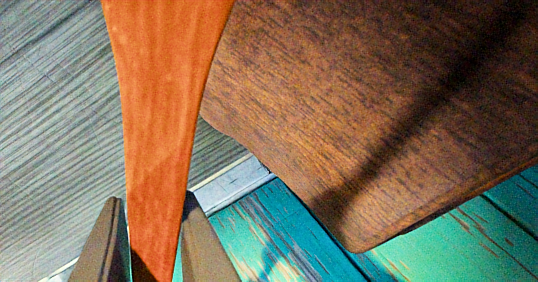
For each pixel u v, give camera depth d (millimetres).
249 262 328
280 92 101
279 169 125
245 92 114
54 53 178
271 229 331
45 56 177
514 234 267
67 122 218
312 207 121
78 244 358
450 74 70
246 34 103
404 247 288
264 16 96
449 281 271
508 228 270
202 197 360
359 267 296
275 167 127
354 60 83
